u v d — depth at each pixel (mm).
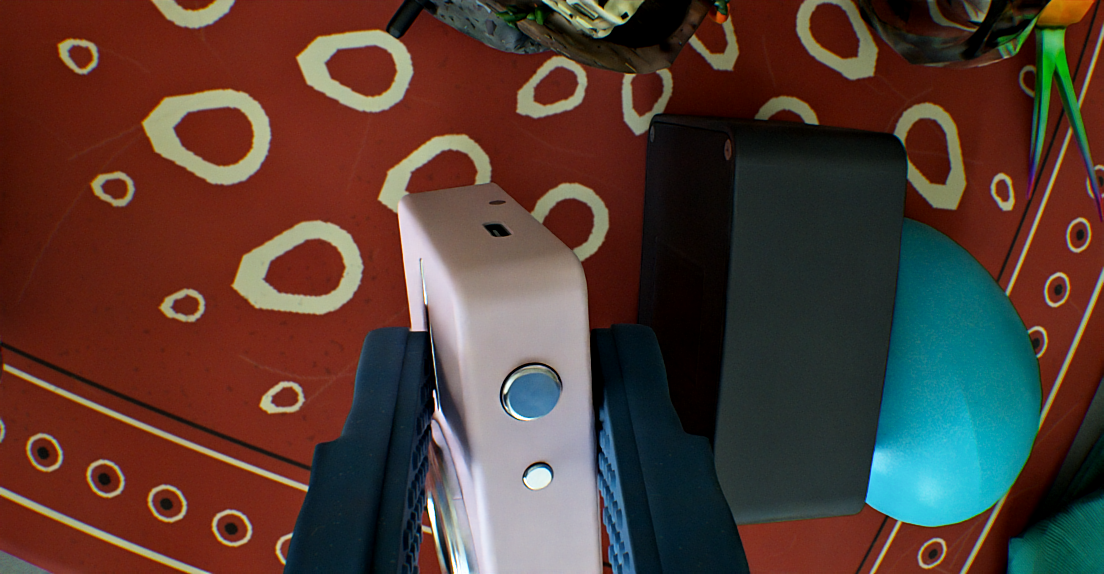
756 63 222
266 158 206
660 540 110
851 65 226
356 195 212
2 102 191
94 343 207
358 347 219
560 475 142
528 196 219
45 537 214
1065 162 244
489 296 129
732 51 220
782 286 166
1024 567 248
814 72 225
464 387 133
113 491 215
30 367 205
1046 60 221
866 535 256
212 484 219
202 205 206
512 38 195
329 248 213
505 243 141
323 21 202
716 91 222
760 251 164
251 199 207
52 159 196
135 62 196
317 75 205
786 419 172
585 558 149
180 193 204
